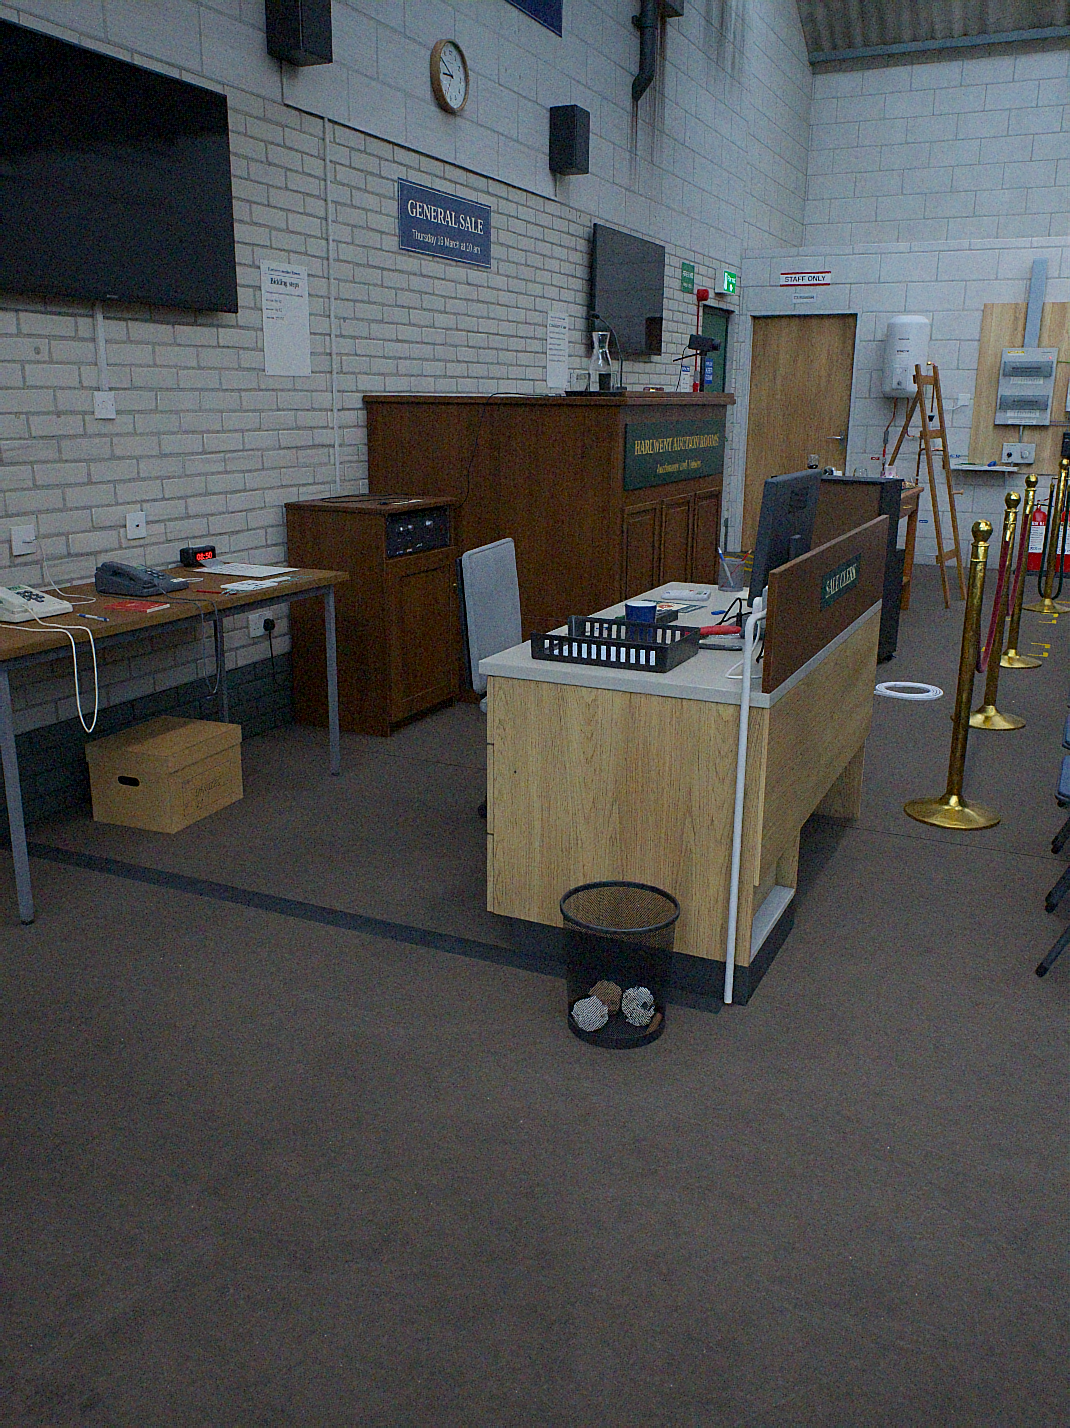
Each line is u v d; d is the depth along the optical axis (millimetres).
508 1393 1655
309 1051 2507
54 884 3337
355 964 2890
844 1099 2357
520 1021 2636
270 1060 2472
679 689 2595
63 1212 2008
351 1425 1601
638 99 7513
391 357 5372
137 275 3828
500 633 3714
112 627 3169
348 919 3125
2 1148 2176
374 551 4615
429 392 5707
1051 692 5658
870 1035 2595
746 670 2499
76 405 3767
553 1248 1937
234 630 4605
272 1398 1642
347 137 4875
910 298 9539
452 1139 2217
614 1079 2417
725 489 10438
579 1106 2324
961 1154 2190
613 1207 2036
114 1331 1756
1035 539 9339
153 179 3841
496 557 3684
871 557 3460
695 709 2594
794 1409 1634
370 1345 1735
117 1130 2232
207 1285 1848
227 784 3972
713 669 2733
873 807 4041
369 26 4921
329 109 4746
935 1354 1731
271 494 4707
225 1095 2347
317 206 4753
